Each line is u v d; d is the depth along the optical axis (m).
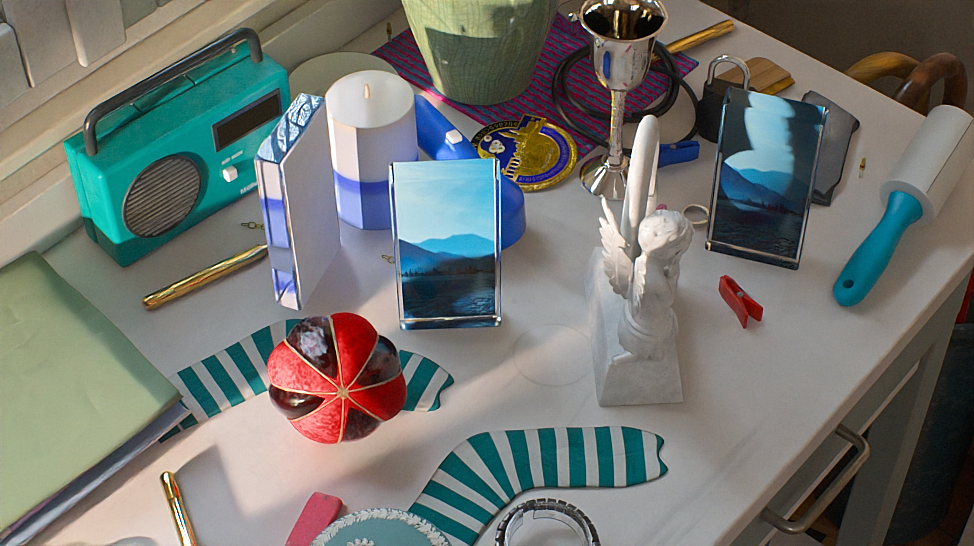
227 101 1.247
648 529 1.090
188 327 1.224
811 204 1.318
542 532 1.090
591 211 1.313
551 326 1.224
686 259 1.273
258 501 1.108
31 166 1.252
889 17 1.877
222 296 1.247
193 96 1.251
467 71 1.354
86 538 1.084
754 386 1.180
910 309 1.233
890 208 1.270
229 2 1.322
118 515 1.098
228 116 1.252
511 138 1.367
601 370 1.166
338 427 1.094
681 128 1.386
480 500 1.104
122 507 1.103
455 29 1.308
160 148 1.217
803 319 1.227
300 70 1.410
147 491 1.113
